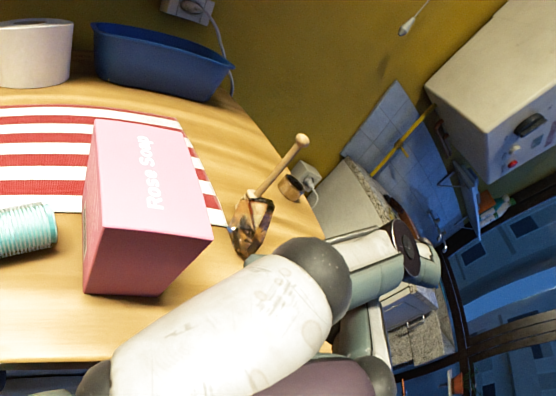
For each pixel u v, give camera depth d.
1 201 0.204
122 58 0.222
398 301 0.360
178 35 0.250
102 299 0.189
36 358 0.178
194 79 0.234
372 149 0.274
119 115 0.244
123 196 0.114
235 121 0.275
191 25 0.211
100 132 0.122
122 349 0.055
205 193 0.218
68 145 0.225
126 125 0.125
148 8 0.191
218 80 0.226
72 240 0.200
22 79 0.244
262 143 0.266
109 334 0.184
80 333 0.183
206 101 0.284
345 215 0.485
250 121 0.283
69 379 0.382
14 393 0.394
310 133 0.384
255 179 0.238
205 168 0.233
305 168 0.484
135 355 0.050
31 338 0.181
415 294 0.286
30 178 0.211
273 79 0.275
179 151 0.123
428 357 0.394
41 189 0.208
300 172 0.510
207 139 0.250
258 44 0.190
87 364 0.191
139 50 0.203
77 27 0.264
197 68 0.212
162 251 0.128
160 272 0.151
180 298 0.193
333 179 0.481
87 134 0.231
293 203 0.236
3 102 0.249
